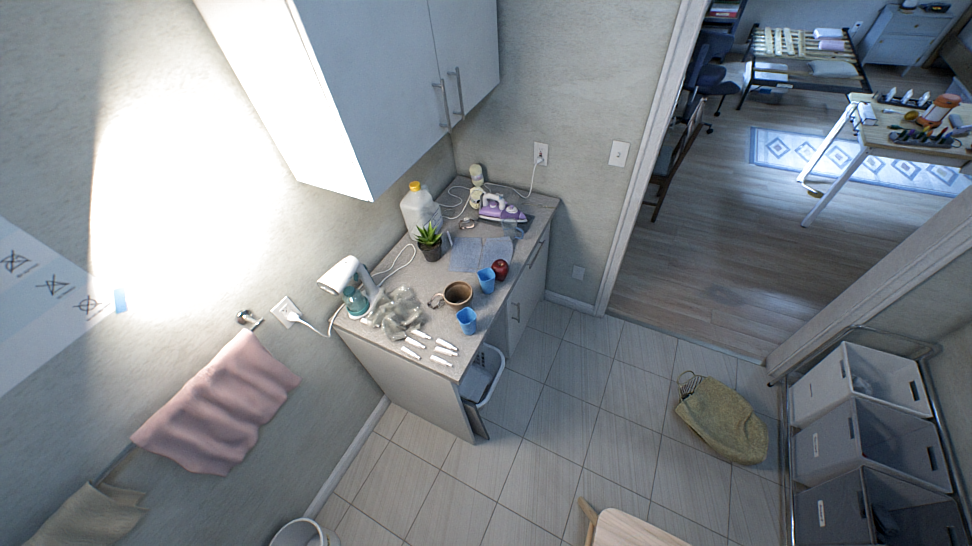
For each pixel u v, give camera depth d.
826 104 3.924
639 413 1.940
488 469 1.817
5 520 0.730
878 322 1.503
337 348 1.517
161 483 1.002
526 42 1.335
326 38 0.721
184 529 1.113
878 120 2.322
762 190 3.066
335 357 1.523
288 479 1.486
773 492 1.664
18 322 0.662
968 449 1.205
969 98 3.529
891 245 2.568
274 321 1.183
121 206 0.746
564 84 1.382
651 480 1.732
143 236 0.795
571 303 2.367
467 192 1.866
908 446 1.358
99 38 0.648
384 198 1.499
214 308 0.988
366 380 1.796
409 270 1.533
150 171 0.772
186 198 0.848
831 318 1.614
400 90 0.958
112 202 0.731
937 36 3.857
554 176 1.713
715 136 3.672
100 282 0.752
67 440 0.782
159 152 0.776
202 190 0.873
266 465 1.348
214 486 1.165
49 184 0.647
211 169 0.877
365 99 0.859
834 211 2.836
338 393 1.618
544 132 1.569
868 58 4.201
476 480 1.788
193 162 0.839
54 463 0.774
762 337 2.177
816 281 2.414
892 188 2.960
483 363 2.120
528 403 2.021
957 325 1.367
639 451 1.819
